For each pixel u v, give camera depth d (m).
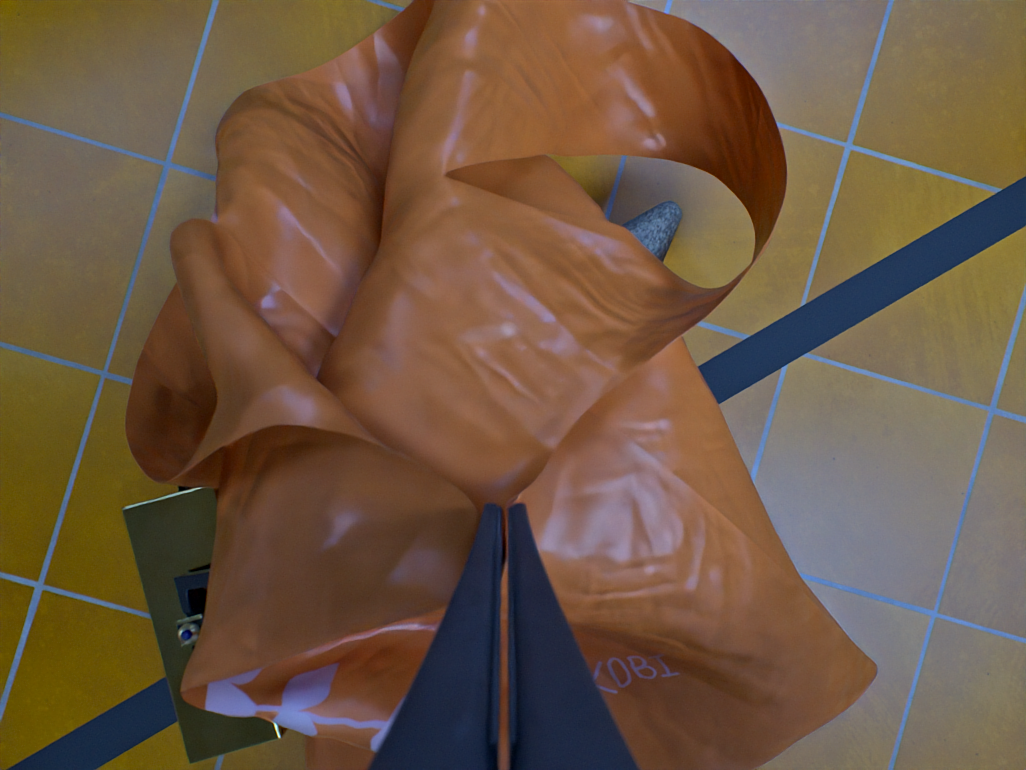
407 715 0.110
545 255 0.216
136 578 0.310
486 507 0.184
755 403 0.318
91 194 0.310
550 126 0.254
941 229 0.320
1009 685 0.320
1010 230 0.321
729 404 0.317
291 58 0.313
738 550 0.240
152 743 0.310
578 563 0.226
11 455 0.309
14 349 0.309
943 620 0.320
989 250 0.321
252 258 0.229
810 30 0.319
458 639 0.129
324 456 0.188
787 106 0.319
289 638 0.187
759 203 0.265
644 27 0.263
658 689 0.281
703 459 0.235
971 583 0.320
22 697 0.308
